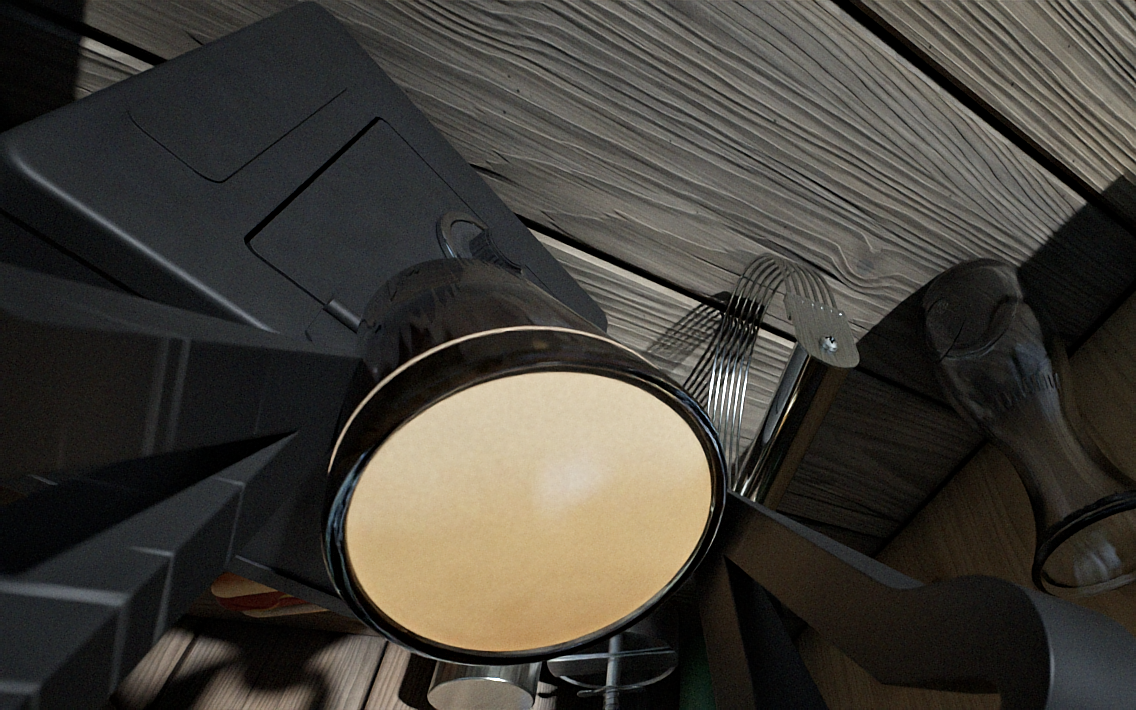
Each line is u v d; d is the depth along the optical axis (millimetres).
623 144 253
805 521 476
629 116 245
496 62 226
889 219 294
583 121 245
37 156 114
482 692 433
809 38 234
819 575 73
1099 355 357
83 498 50
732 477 421
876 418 397
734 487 243
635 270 302
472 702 444
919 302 333
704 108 247
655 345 330
